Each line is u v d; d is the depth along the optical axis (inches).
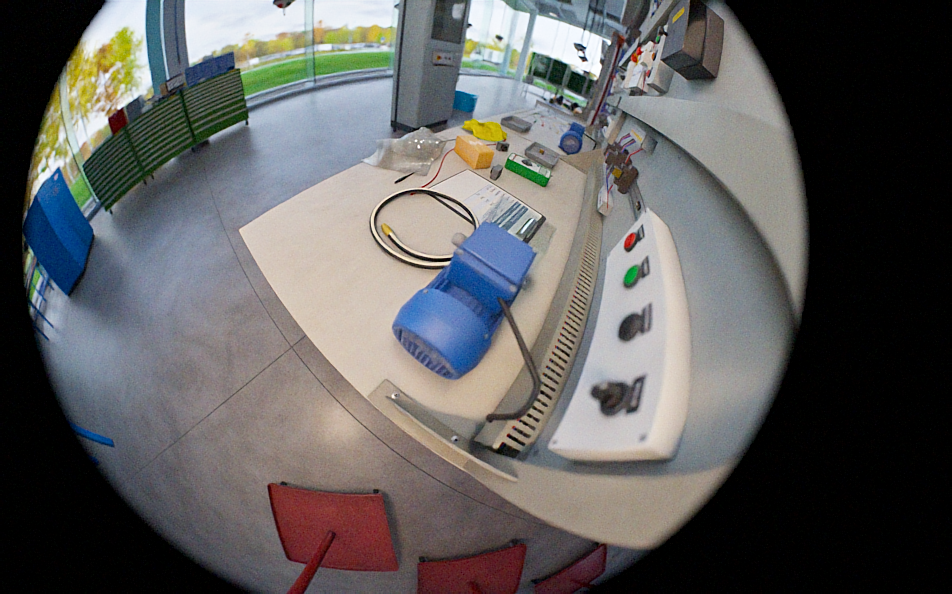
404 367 13.27
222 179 72.93
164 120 62.30
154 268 40.95
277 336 38.95
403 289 17.17
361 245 19.59
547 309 16.81
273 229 19.78
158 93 78.87
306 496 17.13
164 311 34.18
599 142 46.15
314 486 20.37
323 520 14.20
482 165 30.04
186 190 67.25
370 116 122.44
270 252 17.98
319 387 33.93
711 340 2.03
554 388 9.16
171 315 34.34
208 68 73.96
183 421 19.42
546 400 8.74
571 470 3.83
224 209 61.27
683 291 4.18
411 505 20.18
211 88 77.14
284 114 126.91
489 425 9.36
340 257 18.52
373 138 100.15
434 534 15.33
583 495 1.97
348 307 15.69
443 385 12.63
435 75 88.41
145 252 43.42
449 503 20.55
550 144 44.52
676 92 7.07
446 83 97.63
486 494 21.51
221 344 34.50
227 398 27.41
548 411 8.31
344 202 23.16
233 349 34.65
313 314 14.94
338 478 22.56
